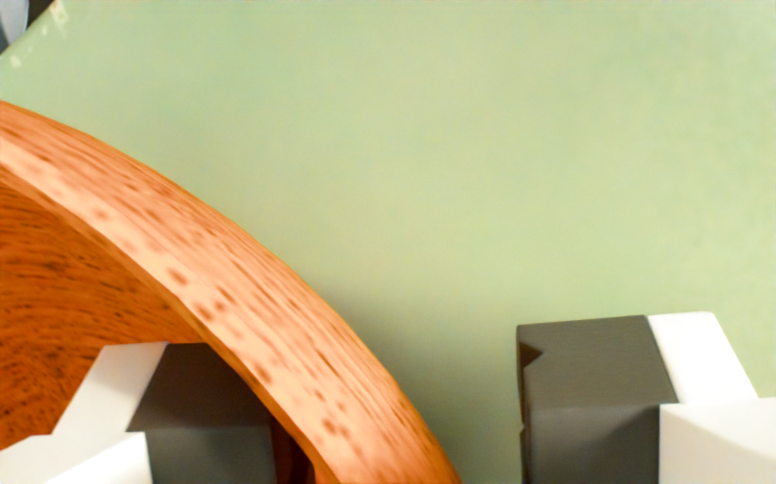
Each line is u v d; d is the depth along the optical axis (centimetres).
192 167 13.2
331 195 12.7
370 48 12.3
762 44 11.0
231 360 7.2
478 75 11.9
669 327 8.8
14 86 13.8
